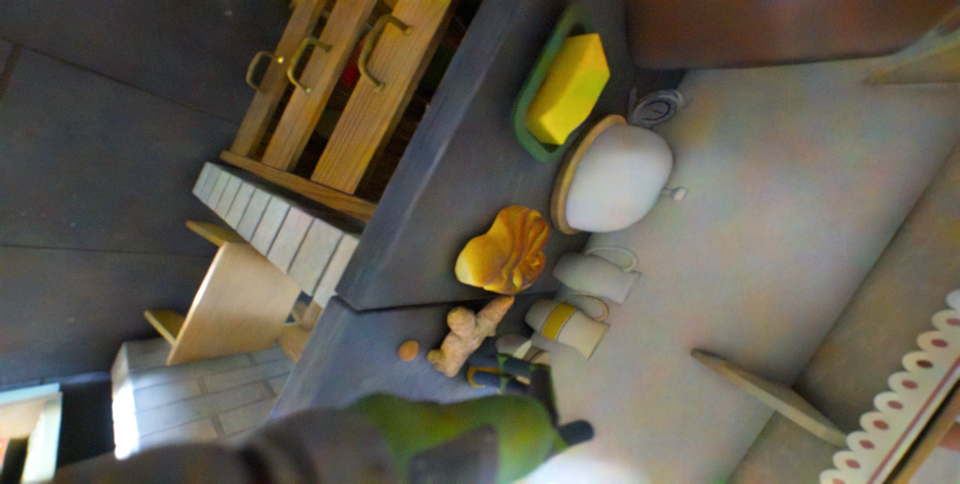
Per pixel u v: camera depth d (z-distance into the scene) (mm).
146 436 529
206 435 562
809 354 438
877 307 370
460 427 117
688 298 532
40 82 493
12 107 485
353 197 355
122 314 707
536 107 246
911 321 312
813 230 465
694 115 593
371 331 250
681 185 578
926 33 246
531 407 141
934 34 271
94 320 675
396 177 237
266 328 749
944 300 291
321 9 577
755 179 518
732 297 500
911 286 339
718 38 302
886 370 306
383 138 348
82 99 530
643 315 563
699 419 488
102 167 582
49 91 503
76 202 578
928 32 246
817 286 450
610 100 397
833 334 419
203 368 722
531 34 229
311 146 582
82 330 668
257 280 678
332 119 539
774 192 501
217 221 762
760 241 496
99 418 767
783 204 491
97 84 535
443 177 229
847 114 474
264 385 730
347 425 94
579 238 594
